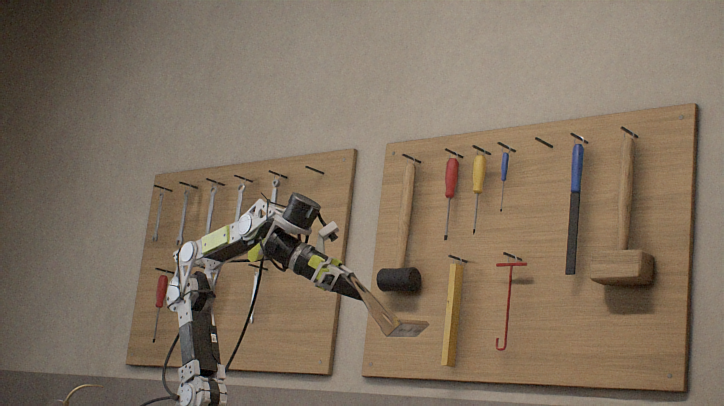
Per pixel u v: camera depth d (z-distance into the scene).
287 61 3.159
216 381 2.138
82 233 3.630
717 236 2.165
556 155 2.441
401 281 2.564
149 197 3.434
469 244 2.539
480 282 2.491
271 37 3.234
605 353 2.240
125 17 3.786
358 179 2.854
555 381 2.300
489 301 2.462
